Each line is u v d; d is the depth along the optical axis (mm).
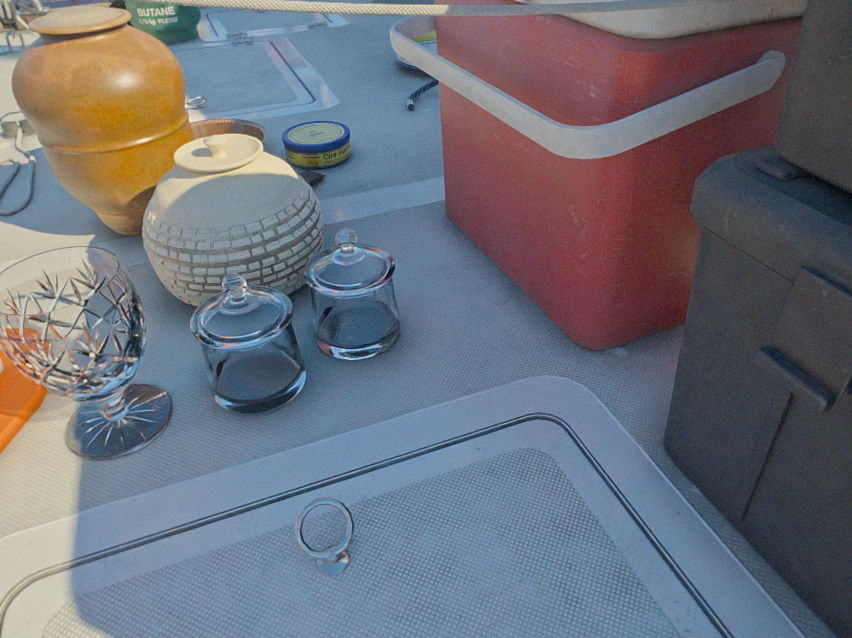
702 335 478
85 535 528
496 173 755
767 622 455
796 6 522
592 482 557
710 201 417
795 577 463
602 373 668
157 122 824
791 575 466
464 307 768
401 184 1041
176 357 708
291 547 513
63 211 1000
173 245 704
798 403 410
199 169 697
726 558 496
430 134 1213
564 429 615
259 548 513
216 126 1213
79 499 558
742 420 465
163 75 810
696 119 525
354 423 621
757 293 415
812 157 380
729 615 460
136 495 559
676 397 535
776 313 405
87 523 538
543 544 509
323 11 371
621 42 503
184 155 737
